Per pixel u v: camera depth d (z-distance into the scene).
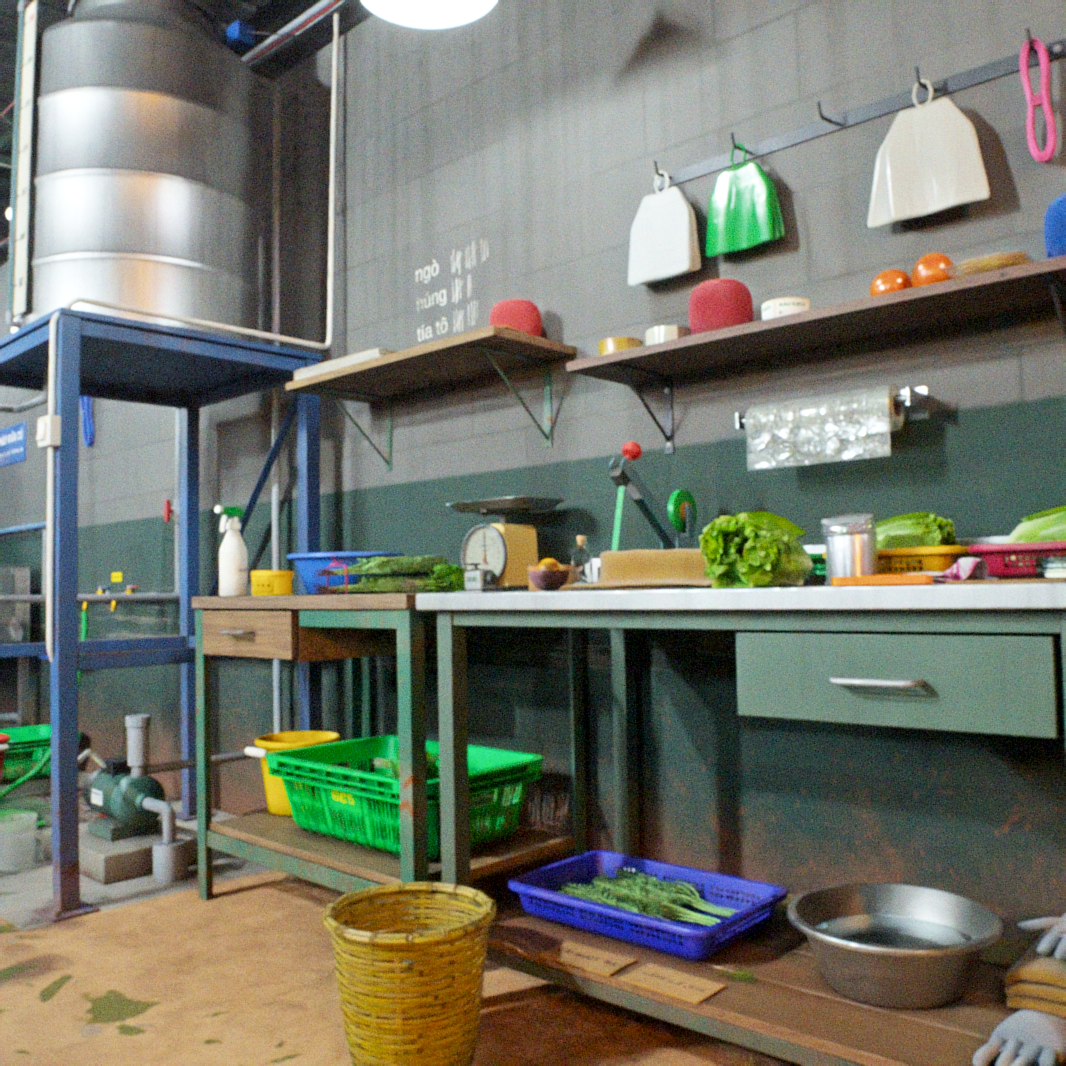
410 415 2.835
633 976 1.535
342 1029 1.720
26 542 4.828
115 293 2.634
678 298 2.213
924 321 1.770
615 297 2.336
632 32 2.322
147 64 2.693
